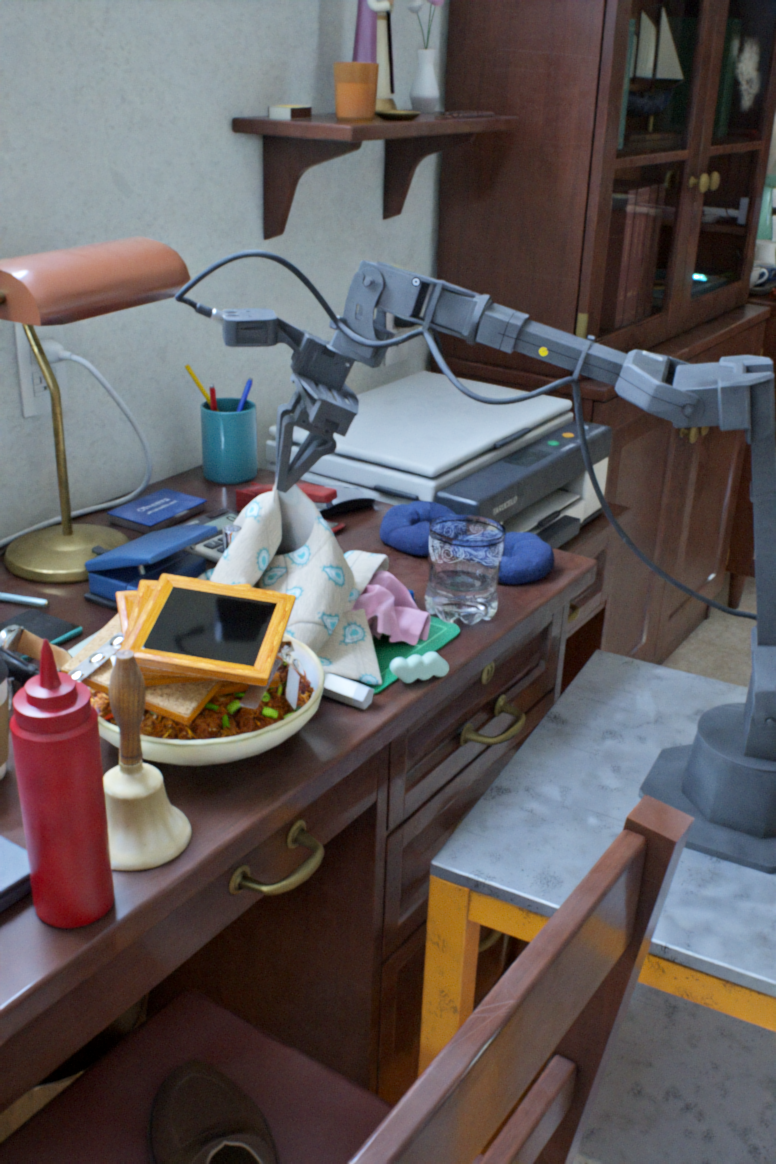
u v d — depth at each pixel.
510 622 1.224
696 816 1.122
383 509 1.507
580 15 1.750
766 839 1.092
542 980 0.604
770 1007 0.947
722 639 2.856
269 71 1.579
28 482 1.418
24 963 0.752
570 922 0.639
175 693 0.907
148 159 1.441
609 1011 0.780
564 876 1.049
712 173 2.169
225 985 1.369
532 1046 0.622
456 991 1.109
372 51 1.609
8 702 0.920
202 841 0.875
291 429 1.062
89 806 0.751
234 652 0.906
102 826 0.769
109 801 0.841
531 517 1.703
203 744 0.894
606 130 1.795
